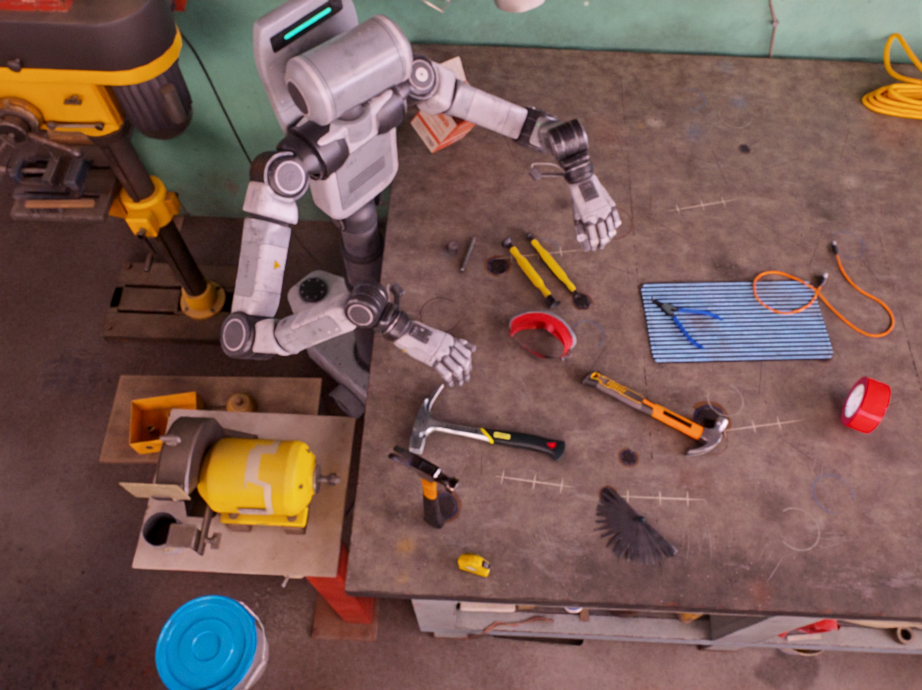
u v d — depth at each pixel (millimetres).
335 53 1374
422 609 1754
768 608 1494
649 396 1714
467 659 2321
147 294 2875
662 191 2003
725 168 2046
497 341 1777
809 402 1712
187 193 2997
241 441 1512
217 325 2814
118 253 3031
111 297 2931
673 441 1662
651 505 1592
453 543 1548
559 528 1566
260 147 2743
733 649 2306
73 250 3035
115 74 1729
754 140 2097
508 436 1636
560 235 1929
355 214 1862
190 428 1475
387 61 1413
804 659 2334
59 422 2677
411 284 1851
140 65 1727
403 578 1513
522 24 2227
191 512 1592
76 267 2996
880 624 1978
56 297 2927
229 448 1488
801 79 2216
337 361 2563
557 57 2247
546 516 1577
